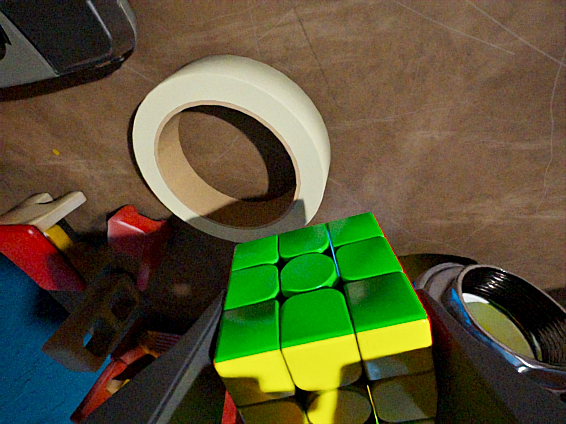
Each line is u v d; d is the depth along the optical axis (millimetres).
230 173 212
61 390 603
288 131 157
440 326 93
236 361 89
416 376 92
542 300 185
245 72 152
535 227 188
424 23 140
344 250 114
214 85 151
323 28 149
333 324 89
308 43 154
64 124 218
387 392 95
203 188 219
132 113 201
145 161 190
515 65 143
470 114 158
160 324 368
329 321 90
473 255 210
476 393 75
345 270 105
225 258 269
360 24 145
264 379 92
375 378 92
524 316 195
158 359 85
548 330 183
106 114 206
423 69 150
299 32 152
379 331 85
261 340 91
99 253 277
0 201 287
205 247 266
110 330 300
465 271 186
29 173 257
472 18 136
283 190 211
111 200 255
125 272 317
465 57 144
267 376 91
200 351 90
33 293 801
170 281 309
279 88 155
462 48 142
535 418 67
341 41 151
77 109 208
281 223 196
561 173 167
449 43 142
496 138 162
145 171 194
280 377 91
